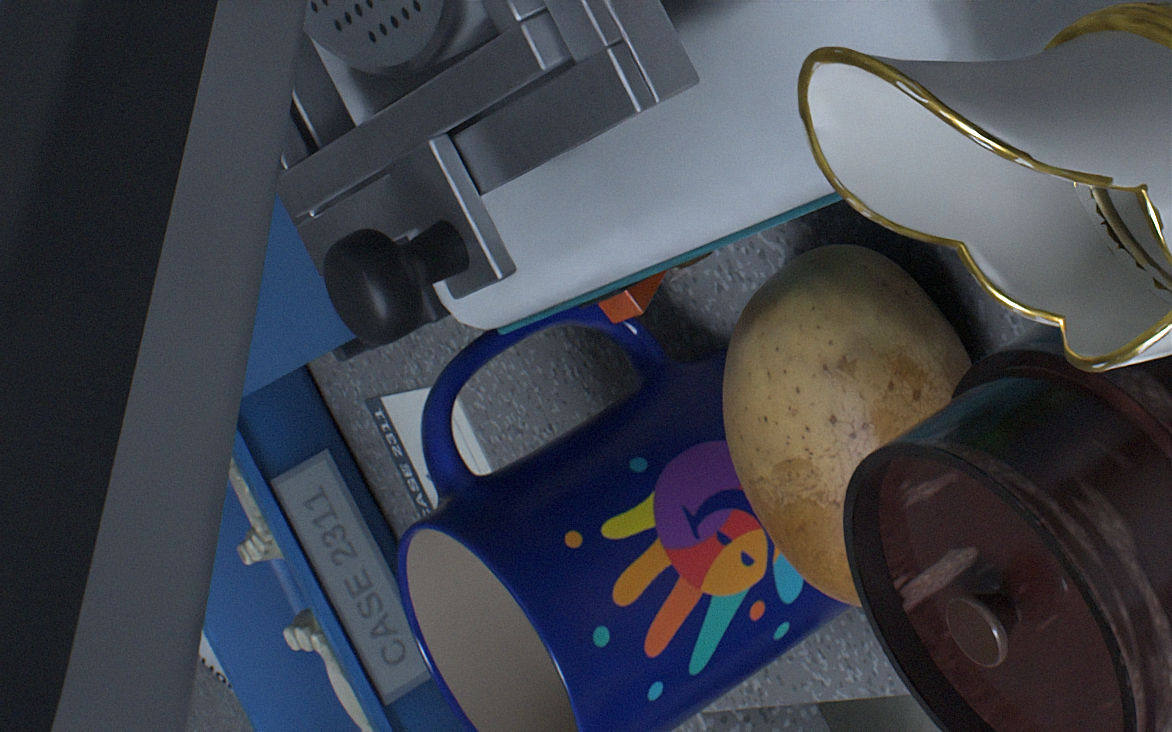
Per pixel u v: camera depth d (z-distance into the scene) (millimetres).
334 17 531
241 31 84
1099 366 377
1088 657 462
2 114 75
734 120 487
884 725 906
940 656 500
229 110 80
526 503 664
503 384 842
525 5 453
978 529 473
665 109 504
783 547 613
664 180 515
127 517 64
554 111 465
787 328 600
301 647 1004
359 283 486
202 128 79
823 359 596
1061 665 469
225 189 77
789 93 470
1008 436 460
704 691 675
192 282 73
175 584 63
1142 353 372
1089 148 357
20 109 75
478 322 612
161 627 62
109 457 65
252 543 996
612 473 673
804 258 621
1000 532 468
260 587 1044
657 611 657
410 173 508
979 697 495
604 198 536
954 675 499
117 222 73
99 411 66
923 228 392
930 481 479
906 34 440
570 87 458
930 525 484
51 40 78
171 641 62
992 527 469
